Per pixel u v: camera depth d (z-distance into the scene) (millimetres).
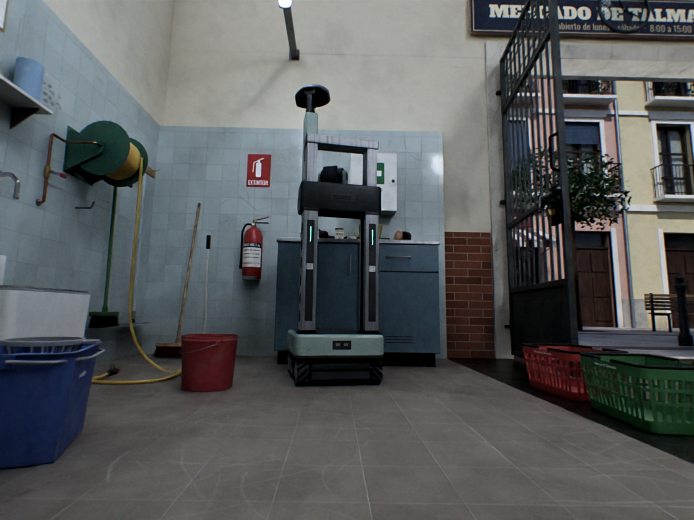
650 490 918
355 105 3823
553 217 2514
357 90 3845
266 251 3515
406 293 2898
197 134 3651
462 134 3803
